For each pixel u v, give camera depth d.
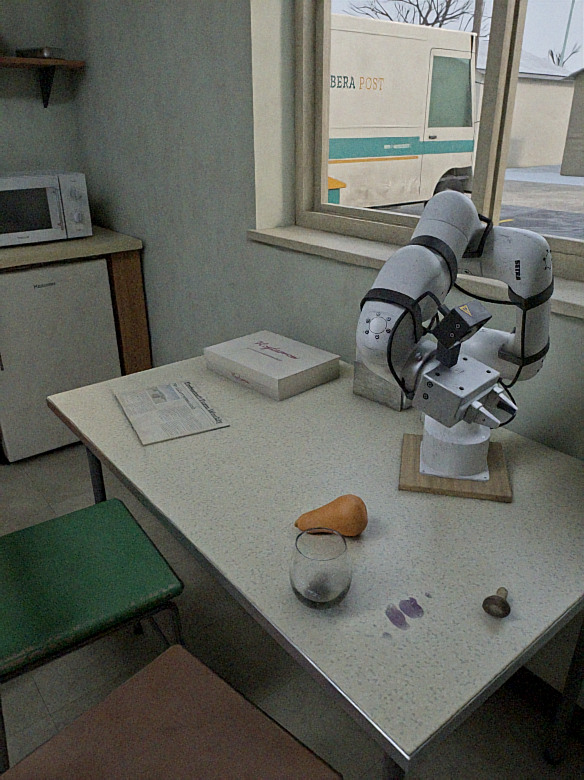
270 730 0.947
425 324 1.466
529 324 0.917
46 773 0.883
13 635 1.125
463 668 0.746
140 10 2.112
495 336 1.015
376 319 0.766
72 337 2.525
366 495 1.095
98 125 2.637
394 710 0.693
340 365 1.677
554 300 1.164
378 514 1.042
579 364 1.181
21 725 1.469
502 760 1.383
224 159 1.949
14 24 2.521
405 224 1.690
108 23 2.321
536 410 1.285
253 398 1.480
